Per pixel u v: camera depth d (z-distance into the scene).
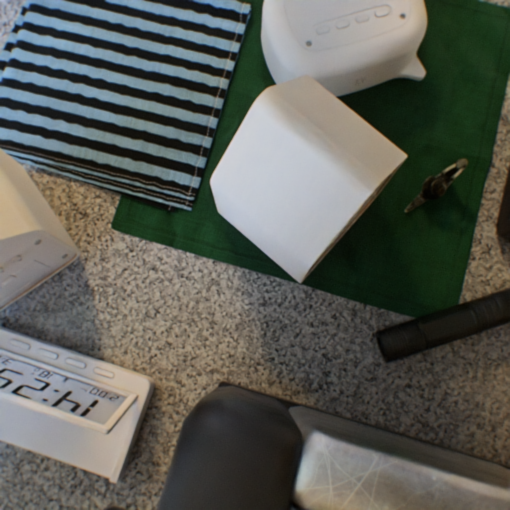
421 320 0.432
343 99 0.480
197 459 0.256
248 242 0.460
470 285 0.455
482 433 0.435
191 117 0.475
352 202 0.327
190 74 0.480
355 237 0.461
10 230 0.351
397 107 0.481
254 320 0.450
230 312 0.451
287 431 0.263
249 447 0.256
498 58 0.489
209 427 0.259
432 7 0.497
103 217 0.465
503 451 0.433
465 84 0.485
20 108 0.477
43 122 0.475
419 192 0.468
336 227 0.339
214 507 0.252
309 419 0.317
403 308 0.451
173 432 0.435
